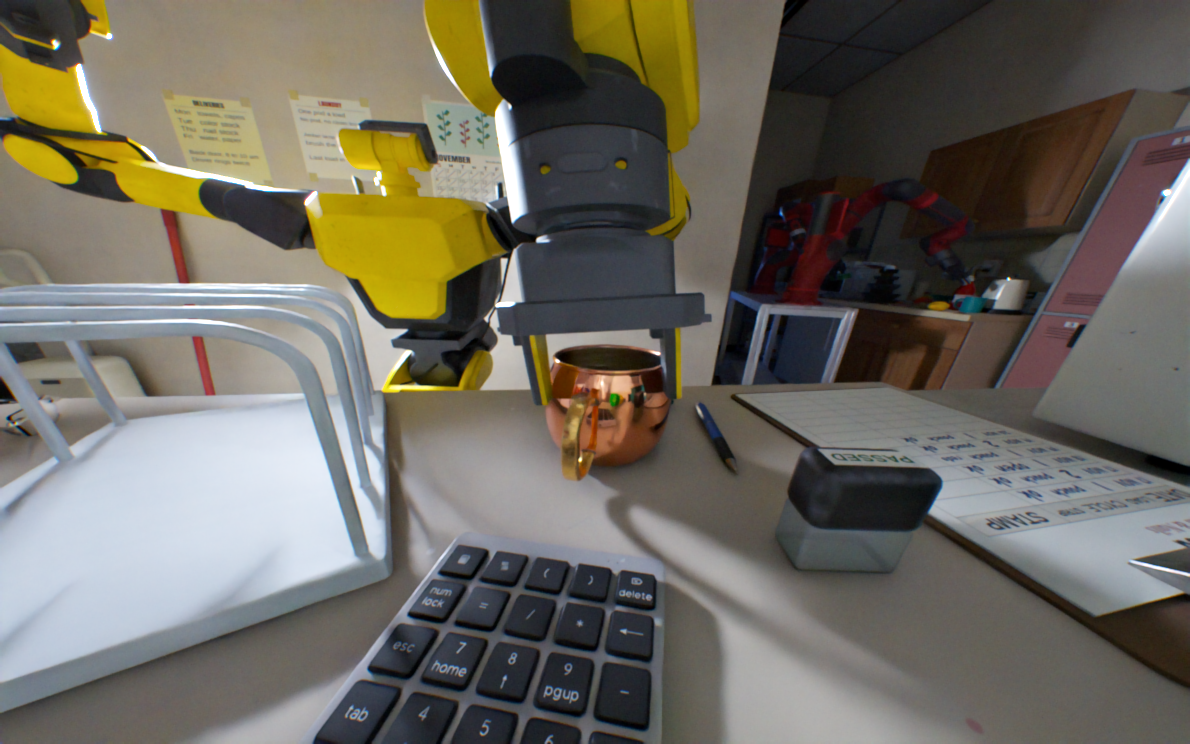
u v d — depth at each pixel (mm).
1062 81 1726
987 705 119
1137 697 123
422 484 227
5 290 181
